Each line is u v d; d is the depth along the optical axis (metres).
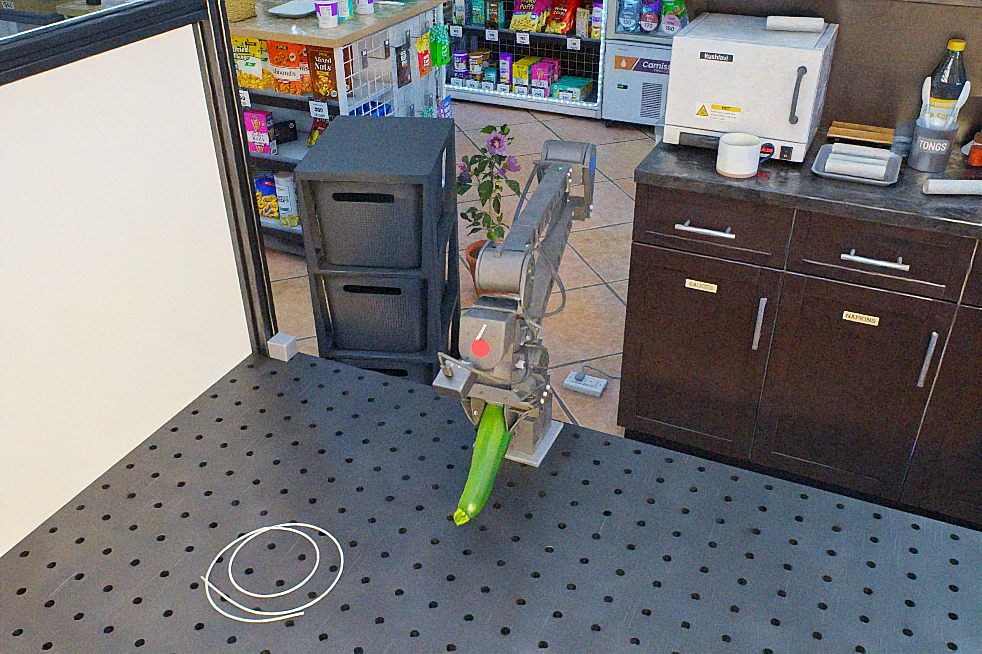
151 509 1.328
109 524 1.302
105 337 1.340
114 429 1.398
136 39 1.223
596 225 3.774
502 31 4.966
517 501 1.335
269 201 3.541
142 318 1.403
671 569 1.218
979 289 1.875
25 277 1.188
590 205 1.548
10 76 1.061
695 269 2.139
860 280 1.976
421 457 1.429
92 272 1.291
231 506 1.331
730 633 1.127
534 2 4.920
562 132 4.754
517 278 1.170
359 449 1.441
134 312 1.384
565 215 1.533
